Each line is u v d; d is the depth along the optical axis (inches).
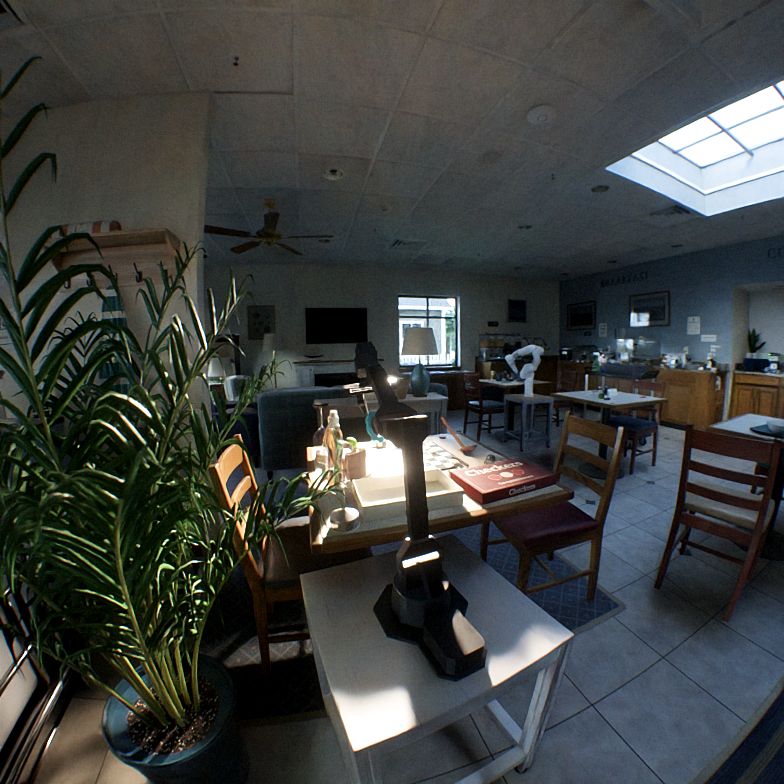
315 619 24.66
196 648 21.75
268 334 197.97
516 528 47.68
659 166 95.63
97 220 51.94
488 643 21.88
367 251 190.71
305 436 107.98
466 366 259.04
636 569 57.39
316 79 56.39
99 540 9.97
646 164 94.32
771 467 34.56
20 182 8.77
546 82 55.95
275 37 43.68
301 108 65.54
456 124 74.10
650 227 132.50
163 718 19.60
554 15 38.45
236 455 44.79
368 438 114.95
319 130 75.08
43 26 24.89
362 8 39.43
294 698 34.81
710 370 139.15
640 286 198.30
